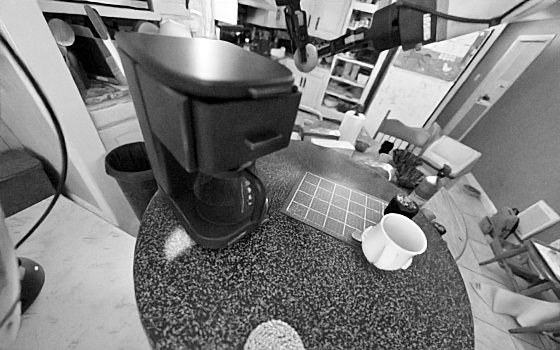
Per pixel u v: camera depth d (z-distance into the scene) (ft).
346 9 10.043
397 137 5.516
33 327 1.077
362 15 10.685
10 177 3.683
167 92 0.663
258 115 0.800
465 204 8.408
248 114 0.759
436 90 8.958
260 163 2.080
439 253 1.600
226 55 0.920
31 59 2.556
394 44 1.250
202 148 0.733
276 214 1.594
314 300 1.155
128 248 1.482
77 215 1.603
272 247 1.364
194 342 0.919
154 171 1.359
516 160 8.062
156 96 0.758
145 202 4.051
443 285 1.386
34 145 4.129
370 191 2.065
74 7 3.320
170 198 1.356
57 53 2.747
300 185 1.916
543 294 5.556
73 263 1.342
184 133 0.704
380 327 1.111
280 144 1.042
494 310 4.926
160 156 1.133
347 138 4.065
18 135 4.186
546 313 4.331
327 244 1.466
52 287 1.223
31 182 4.055
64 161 0.873
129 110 4.261
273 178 1.932
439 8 1.001
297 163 2.209
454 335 1.151
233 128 0.746
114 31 5.147
